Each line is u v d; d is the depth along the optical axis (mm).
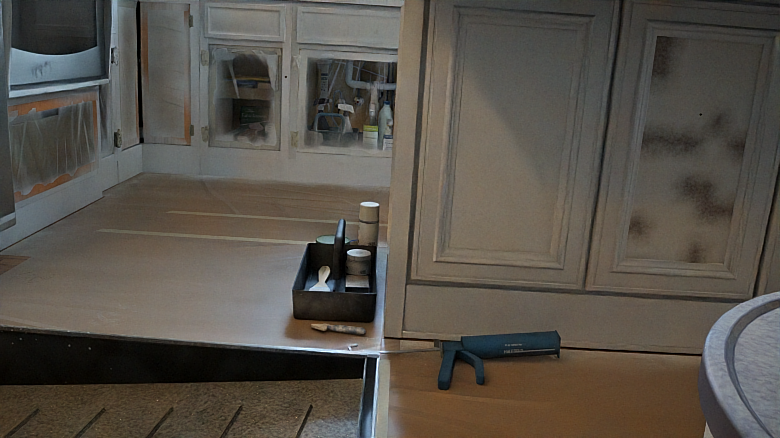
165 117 3362
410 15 1474
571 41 1492
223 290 1904
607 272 1616
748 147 1542
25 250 2125
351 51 3259
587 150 1543
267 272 2072
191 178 3324
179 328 1642
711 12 1462
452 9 1469
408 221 1591
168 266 2068
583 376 1527
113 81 2992
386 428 1268
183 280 1960
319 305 1724
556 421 1332
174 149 3391
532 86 1519
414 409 1347
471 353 1526
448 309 1656
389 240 1605
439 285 1651
